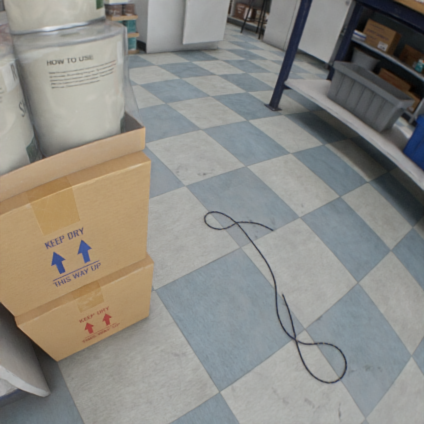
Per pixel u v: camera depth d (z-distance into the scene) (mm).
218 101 1291
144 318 671
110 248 395
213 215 848
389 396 556
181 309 685
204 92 1346
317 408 556
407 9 464
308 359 619
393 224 887
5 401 527
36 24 189
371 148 1201
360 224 869
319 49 1835
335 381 583
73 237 336
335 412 548
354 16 902
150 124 1125
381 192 990
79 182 275
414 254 812
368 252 802
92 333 579
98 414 555
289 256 777
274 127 1182
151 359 621
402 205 960
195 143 1055
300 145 1114
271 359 621
